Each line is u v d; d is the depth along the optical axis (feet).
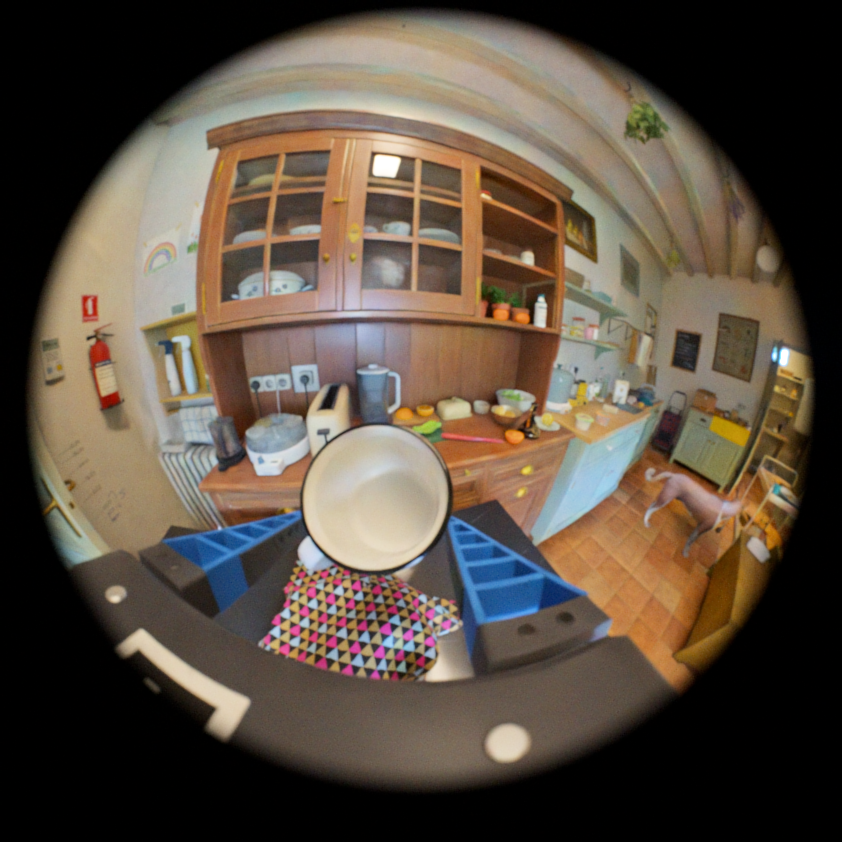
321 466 0.399
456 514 1.725
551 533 3.515
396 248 2.095
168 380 1.816
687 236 2.276
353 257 1.635
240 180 1.223
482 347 3.481
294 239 1.468
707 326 3.783
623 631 1.261
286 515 0.325
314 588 0.816
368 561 0.295
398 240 1.780
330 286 1.748
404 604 0.798
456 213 2.201
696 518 1.897
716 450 3.212
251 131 0.653
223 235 1.178
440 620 0.798
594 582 2.433
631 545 2.888
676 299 5.032
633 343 5.316
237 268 1.837
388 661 0.497
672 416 5.613
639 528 3.235
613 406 3.523
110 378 0.960
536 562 1.178
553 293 2.730
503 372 3.789
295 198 1.543
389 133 1.194
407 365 3.198
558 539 3.683
